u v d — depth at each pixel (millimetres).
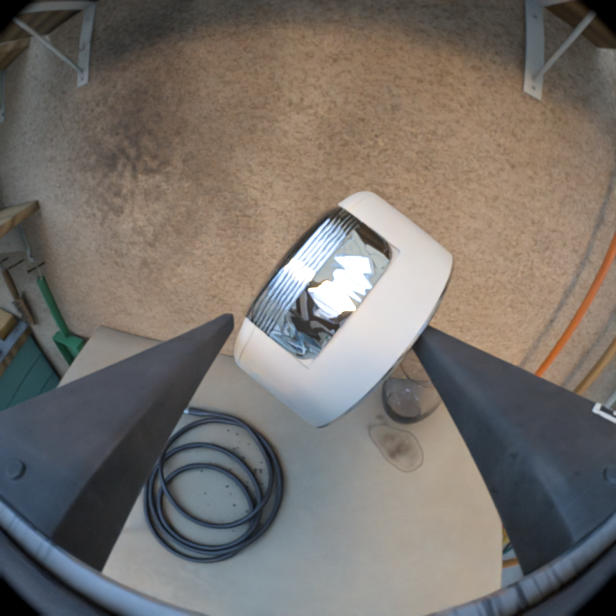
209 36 183
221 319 104
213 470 315
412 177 260
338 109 229
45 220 346
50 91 197
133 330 482
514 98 177
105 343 454
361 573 219
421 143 236
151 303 427
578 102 143
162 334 472
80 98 216
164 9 152
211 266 365
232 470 319
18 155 260
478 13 124
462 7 125
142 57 192
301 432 371
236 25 175
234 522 257
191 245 348
